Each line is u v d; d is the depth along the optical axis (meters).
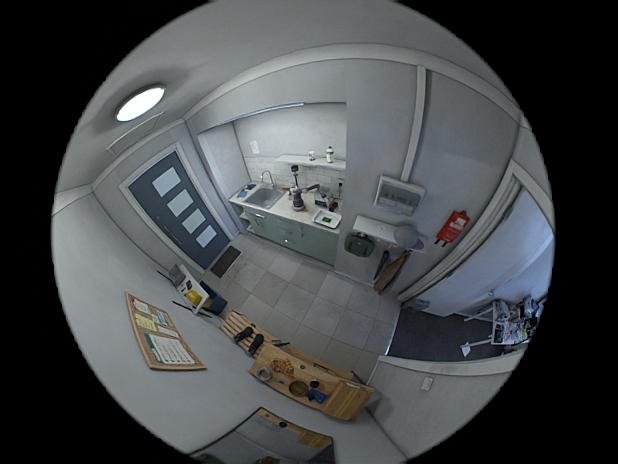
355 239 1.268
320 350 1.440
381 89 0.425
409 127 0.503
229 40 0.142
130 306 0.371
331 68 0.434
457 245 0.742
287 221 1.834
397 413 0.315
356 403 0.471
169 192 1.424
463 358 0.703
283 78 0.566
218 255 2.591
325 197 1.657
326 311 1.778
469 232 0.608
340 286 1.989
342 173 1.591
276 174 2.115
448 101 0.258
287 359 0.849
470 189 0.473
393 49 0.190
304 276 2.163
